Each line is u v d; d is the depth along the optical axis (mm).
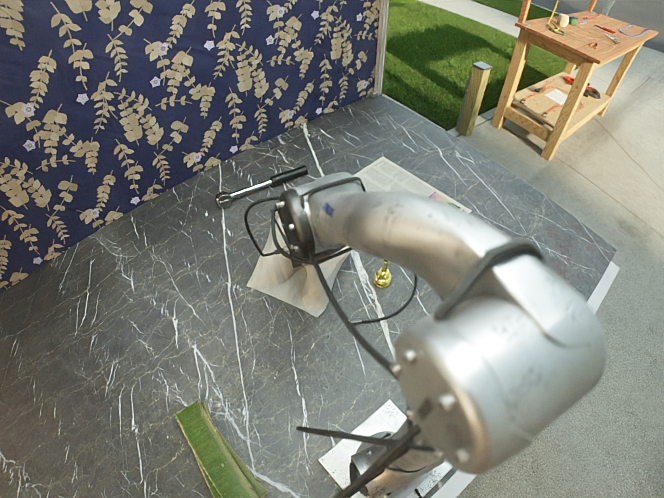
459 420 106
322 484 486
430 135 1029
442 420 115
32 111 527
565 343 110
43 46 477
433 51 3599
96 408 539
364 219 185
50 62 500
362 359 615
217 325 653
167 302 681
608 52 1779
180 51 668
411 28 4088
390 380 591
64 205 694
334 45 931
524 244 131
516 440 103
